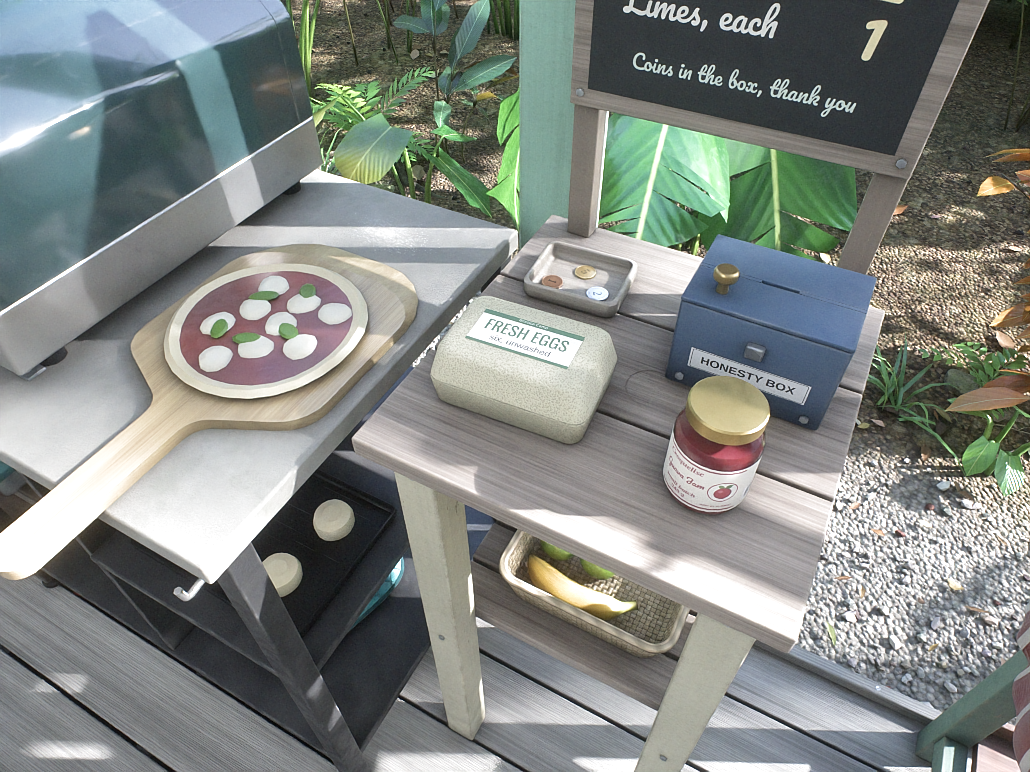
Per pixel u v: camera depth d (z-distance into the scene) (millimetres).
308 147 977
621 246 859
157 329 798
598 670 920
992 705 1043
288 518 1039
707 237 2176
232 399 722
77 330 760
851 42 588
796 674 1331
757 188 2081
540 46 807
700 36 642
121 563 994
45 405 737
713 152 1933
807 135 653
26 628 1403
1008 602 1626
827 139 647
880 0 560
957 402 1842
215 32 798
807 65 615
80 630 1399
